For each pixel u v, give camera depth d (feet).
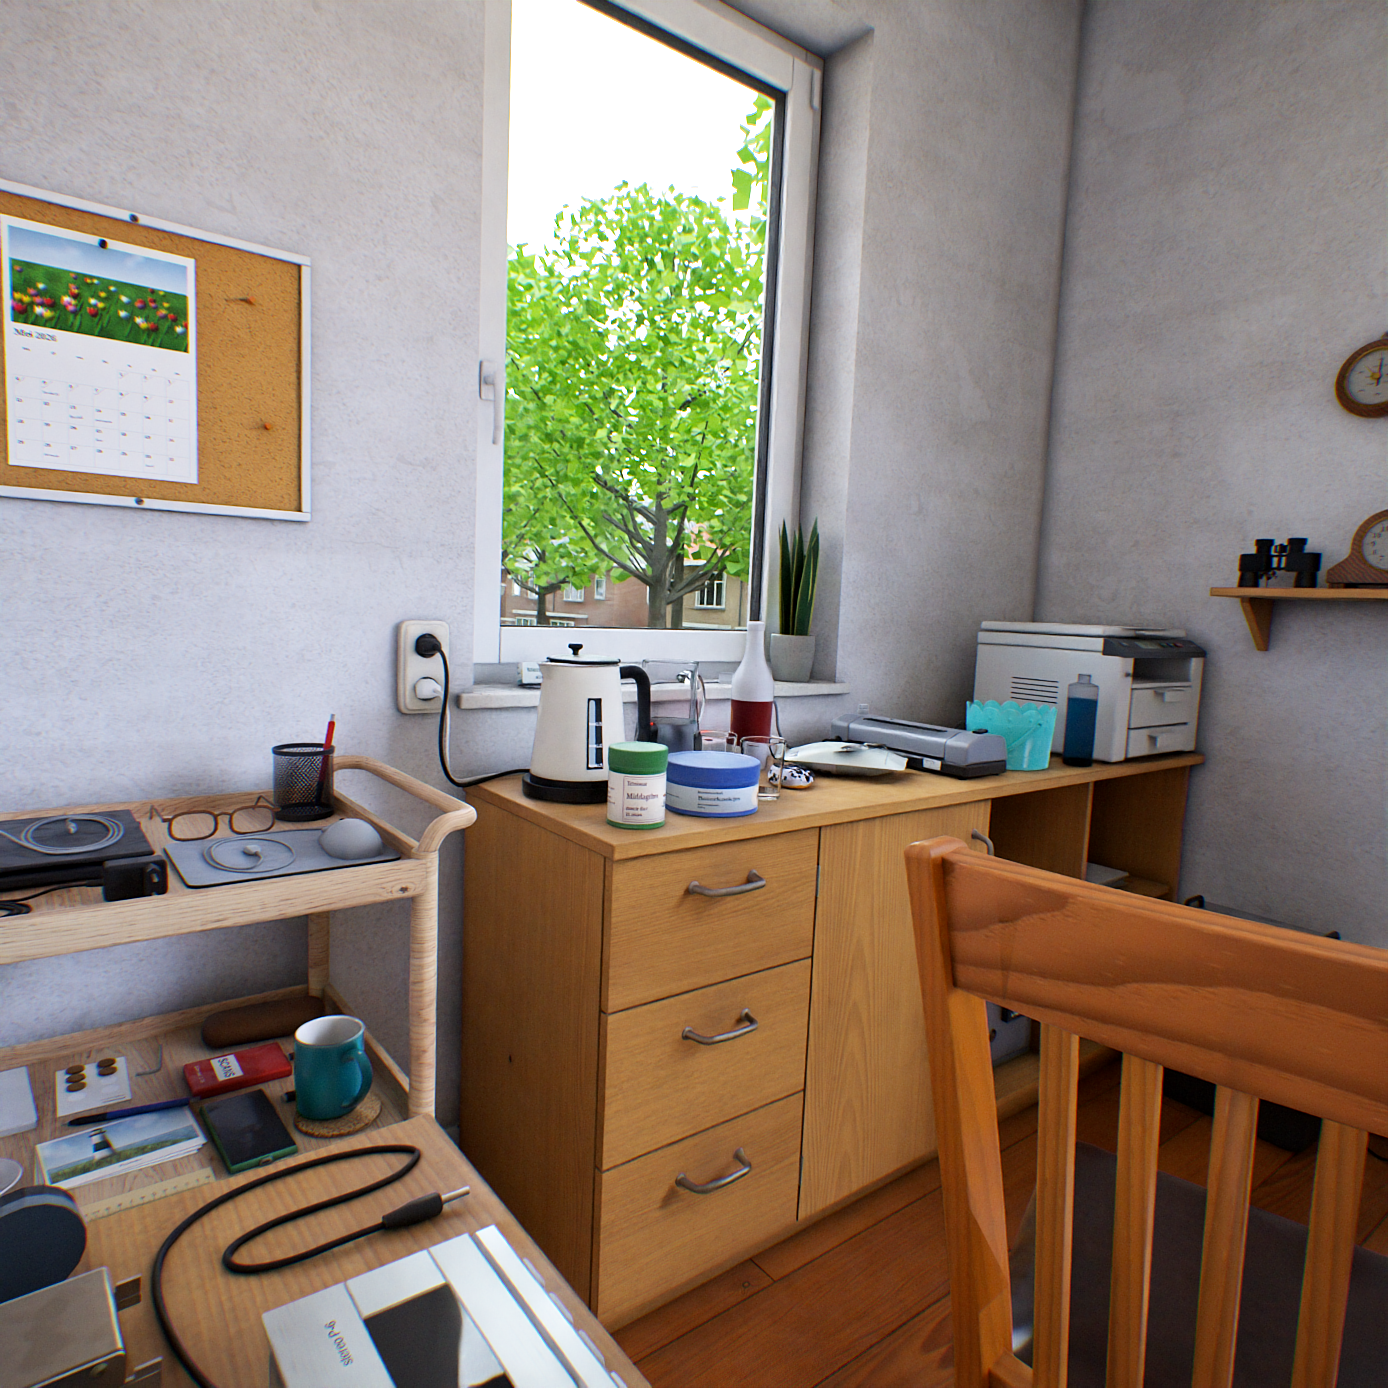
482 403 5.412
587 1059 4.083
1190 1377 2.294
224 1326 1.183
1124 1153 1.848
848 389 6.731
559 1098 4.302
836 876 4.761
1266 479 6.892
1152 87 7.478
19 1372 0.992
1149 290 7.543
